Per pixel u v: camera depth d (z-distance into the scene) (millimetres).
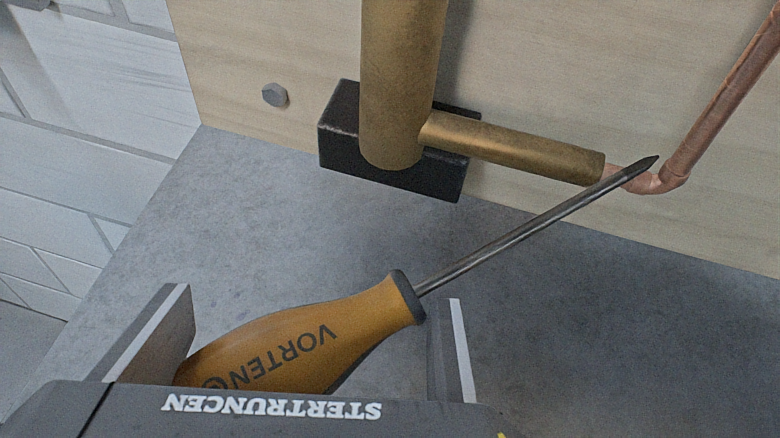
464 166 290
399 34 221
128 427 108
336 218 546
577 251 544
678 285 530
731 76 212
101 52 573
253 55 325
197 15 313
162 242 518
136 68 577
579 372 476
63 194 849
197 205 544
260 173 570
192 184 557
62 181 817
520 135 269
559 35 261
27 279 1226
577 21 253
